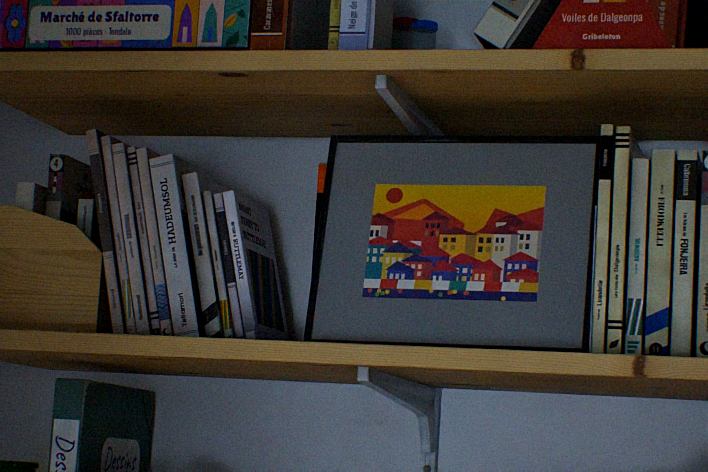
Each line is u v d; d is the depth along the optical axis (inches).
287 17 59.27
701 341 56.06
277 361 57.09
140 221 63.95
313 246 63.11
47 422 71.50
